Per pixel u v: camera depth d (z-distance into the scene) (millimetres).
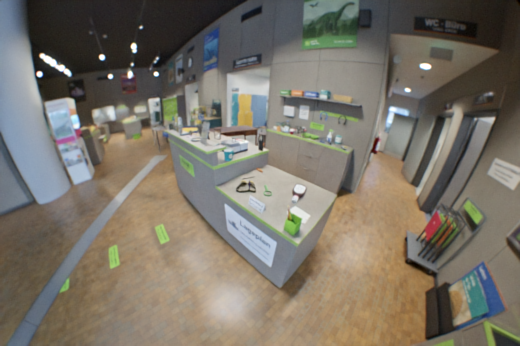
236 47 3503
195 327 828
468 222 804
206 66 4697
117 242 1381
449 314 480
